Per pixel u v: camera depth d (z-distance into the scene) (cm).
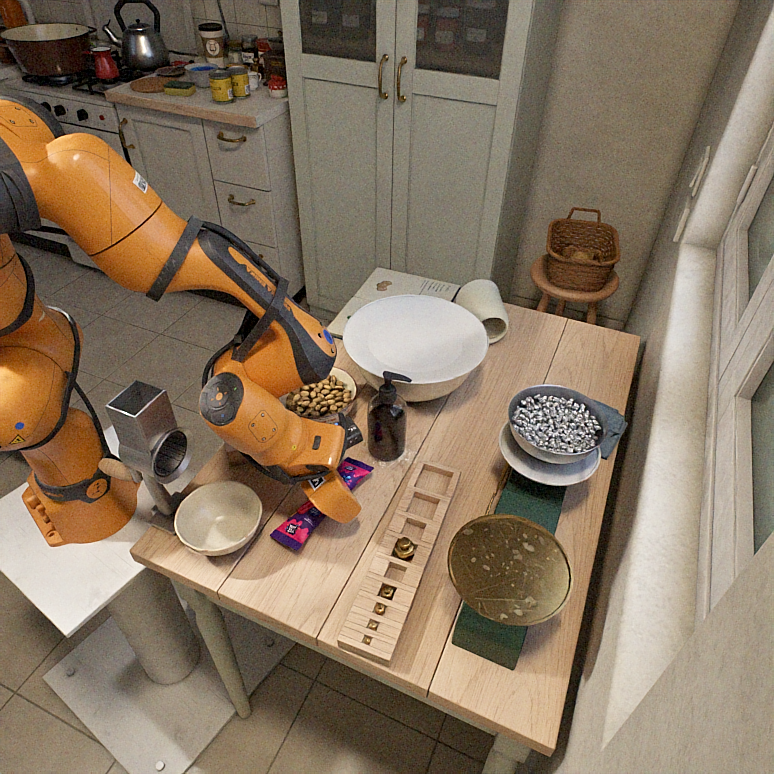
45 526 106.4
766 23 99.8
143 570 101.7
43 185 63.3
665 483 77.3
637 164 214.6
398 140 197.7
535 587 73.6
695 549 70.0
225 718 141.7
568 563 75.9
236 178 219.0
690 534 71.5
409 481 99.3
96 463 98.9
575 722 72.8
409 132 194.5
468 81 177.3
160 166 231.9
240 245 75.1
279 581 87.9
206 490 94.1
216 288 73.8
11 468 199.3
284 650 153.9
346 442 86.0
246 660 151.9
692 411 87.5
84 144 63.7
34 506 105.1
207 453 205.5
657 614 63.9
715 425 81.2
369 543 93.0
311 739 139.7
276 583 87.7
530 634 82.5
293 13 186.5
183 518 90.9
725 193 117.2
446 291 145.8
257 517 91.8
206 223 72.3
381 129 197.8
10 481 195.2
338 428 84.7
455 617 84.8
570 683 87.3
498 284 234.5
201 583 87.5
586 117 212.0
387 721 142.8
